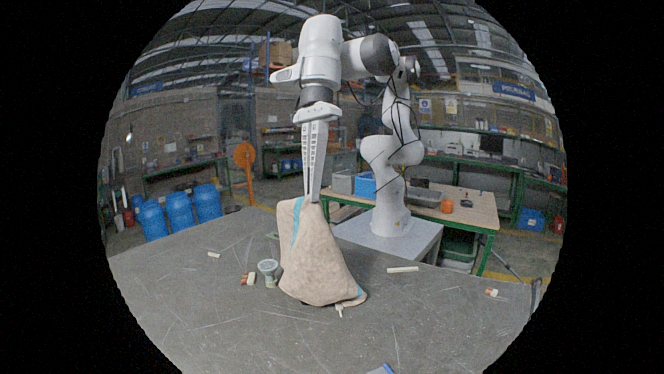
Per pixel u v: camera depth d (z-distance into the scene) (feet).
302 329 1.136
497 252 5.867
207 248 2.048
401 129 2.291
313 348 0.986
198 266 1.703
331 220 6.149
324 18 1.028
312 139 1.200
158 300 1.094
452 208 3.241
